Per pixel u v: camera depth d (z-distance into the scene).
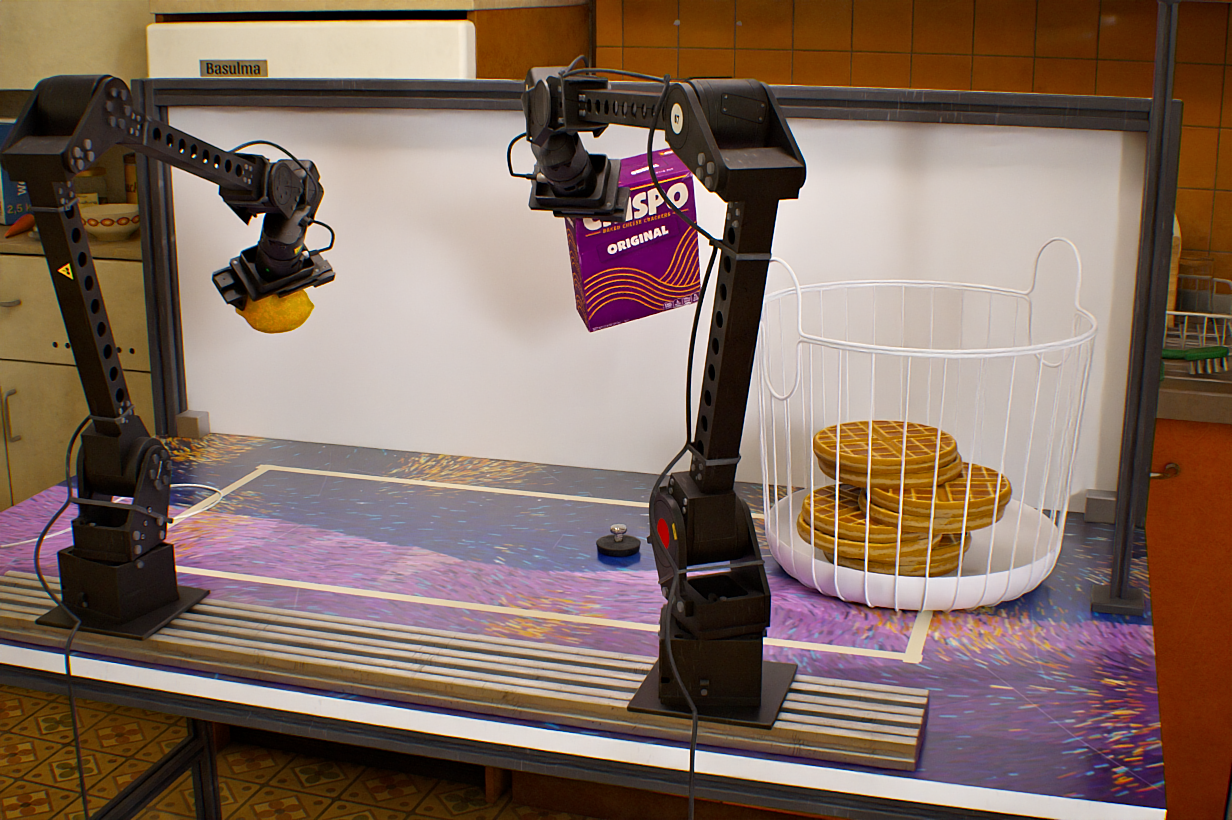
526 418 2.298
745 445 2.211
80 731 3.021
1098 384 2.046
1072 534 2.015
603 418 2.263
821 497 1.913
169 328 2.392
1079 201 1.991
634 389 2.237
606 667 1.566
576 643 1.685
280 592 1.820
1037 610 1.770
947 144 2.020
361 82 2.189
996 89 2.704
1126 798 1.353
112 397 1.610
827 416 2.165
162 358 2.417
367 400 2.366
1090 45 2.634
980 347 2.078
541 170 1.827
